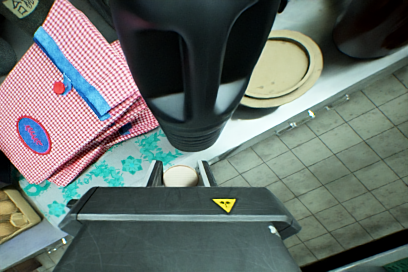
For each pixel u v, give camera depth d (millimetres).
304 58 220
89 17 299
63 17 201
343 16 223
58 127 247
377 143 942
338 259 1029
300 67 222
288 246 1069
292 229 65
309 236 1043
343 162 977
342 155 975
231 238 53
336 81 248
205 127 165
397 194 949
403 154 927
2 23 328
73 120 237
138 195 69
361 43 220
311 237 1042
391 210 961
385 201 961
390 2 178
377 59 238
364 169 964
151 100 138
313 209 1026
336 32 234
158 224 58
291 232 68
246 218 58
